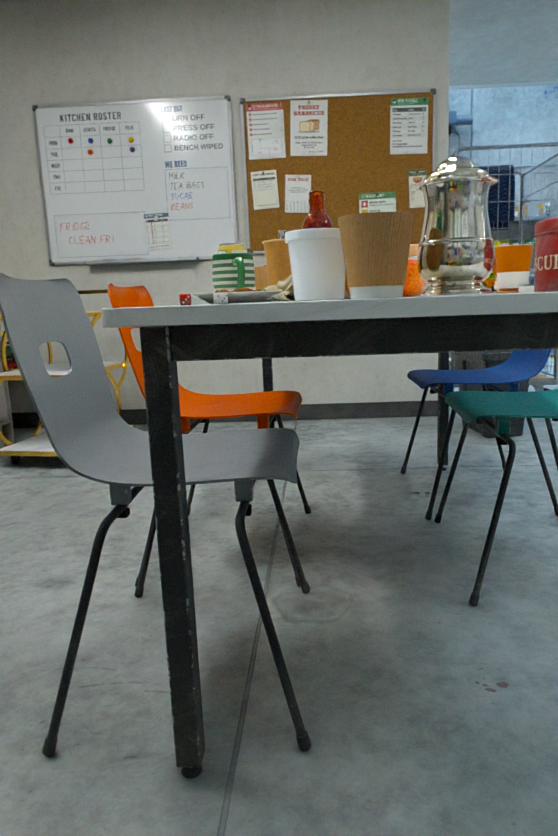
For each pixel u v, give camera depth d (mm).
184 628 896
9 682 1211
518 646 1270
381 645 1292
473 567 1646
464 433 1881
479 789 907
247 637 1342
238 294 986
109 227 3580
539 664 1206
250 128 3447
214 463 1146
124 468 1131
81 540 1939
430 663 1223
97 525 2068
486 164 9058
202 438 1347
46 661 1279
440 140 3437
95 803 907
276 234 3552
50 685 1196
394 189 3482
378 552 1765
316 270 902
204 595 1543
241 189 3525
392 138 3430
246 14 3351
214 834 847
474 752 981
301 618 1414
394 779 932
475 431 3278
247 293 986
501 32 4043
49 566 1752
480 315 804
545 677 1165
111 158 3507
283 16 3346
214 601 1510
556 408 1586
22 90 3467
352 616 1415
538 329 804
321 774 947
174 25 3375
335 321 811
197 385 3751
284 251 1328
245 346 822
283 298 1158
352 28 3345
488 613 1406
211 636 1352
